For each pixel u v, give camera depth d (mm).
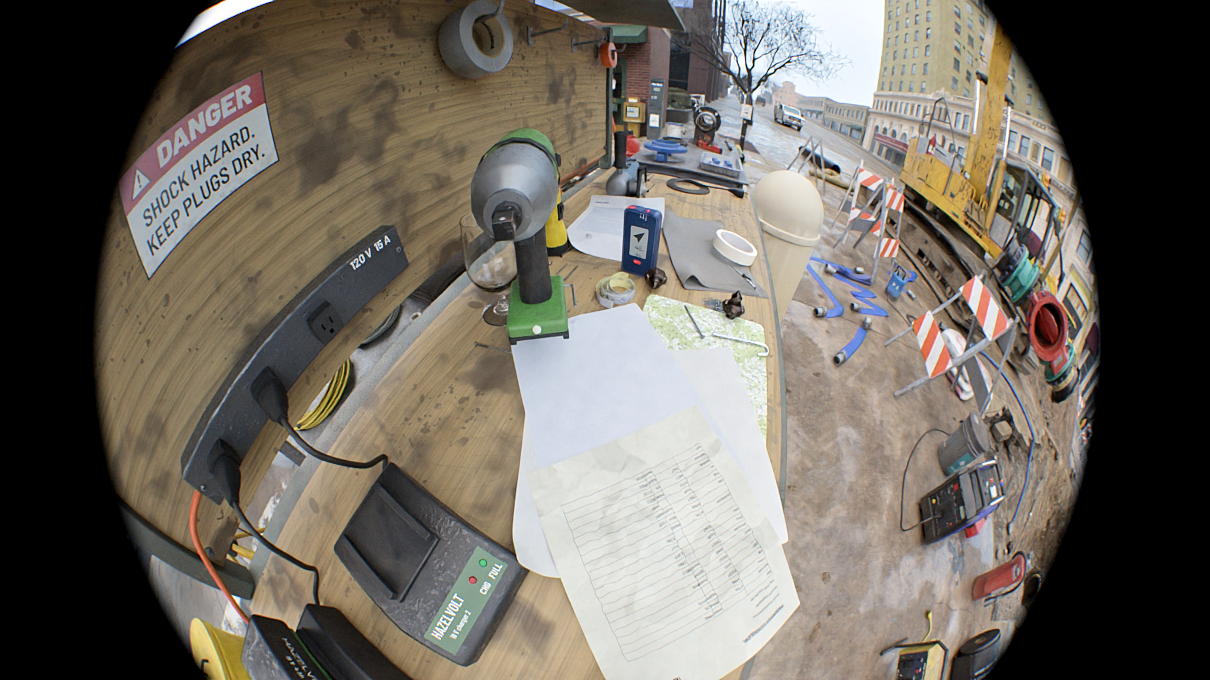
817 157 7498
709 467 287
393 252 322
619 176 693
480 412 343
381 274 313
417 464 289
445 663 144
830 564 751
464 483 280
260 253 161
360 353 884
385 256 312
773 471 283
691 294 500
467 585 172
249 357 154
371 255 290
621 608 198
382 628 151
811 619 610
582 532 244
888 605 495
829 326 1738
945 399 1177
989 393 634
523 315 329
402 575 155
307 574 160
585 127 798
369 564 151
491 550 196
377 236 294
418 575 162
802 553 820
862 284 2179
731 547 227
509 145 191
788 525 917
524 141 214
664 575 216
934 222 2204
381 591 144
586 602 202
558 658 164
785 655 533
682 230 663
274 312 195
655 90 5464
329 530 210
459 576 173
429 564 171
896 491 876
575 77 638
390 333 955
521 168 174
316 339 237
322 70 135
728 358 392
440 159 378
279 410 153
